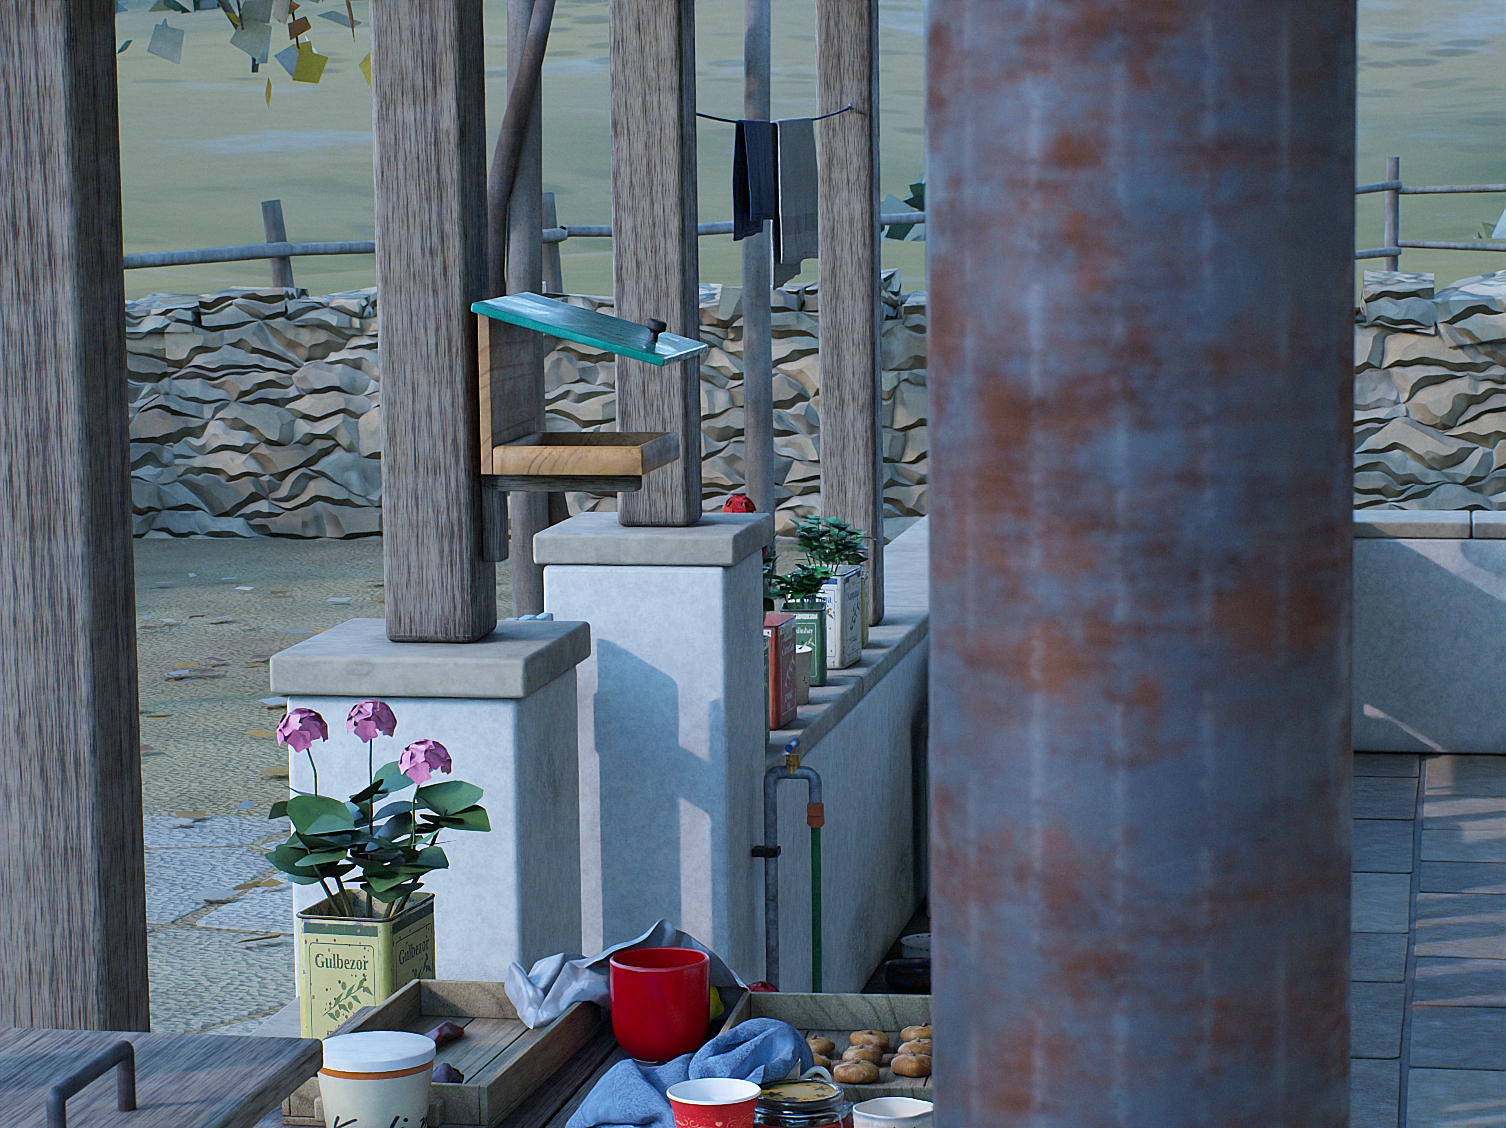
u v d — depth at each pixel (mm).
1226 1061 917
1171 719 904
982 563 919
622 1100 3233
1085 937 914
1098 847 910
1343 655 936
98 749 3354
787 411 14737
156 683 11354
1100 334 894
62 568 3332
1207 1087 916
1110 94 886
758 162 6617
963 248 915
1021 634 913
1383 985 7213
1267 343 899
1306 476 912
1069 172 892
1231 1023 916
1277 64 892
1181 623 901
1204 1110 916
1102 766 907
